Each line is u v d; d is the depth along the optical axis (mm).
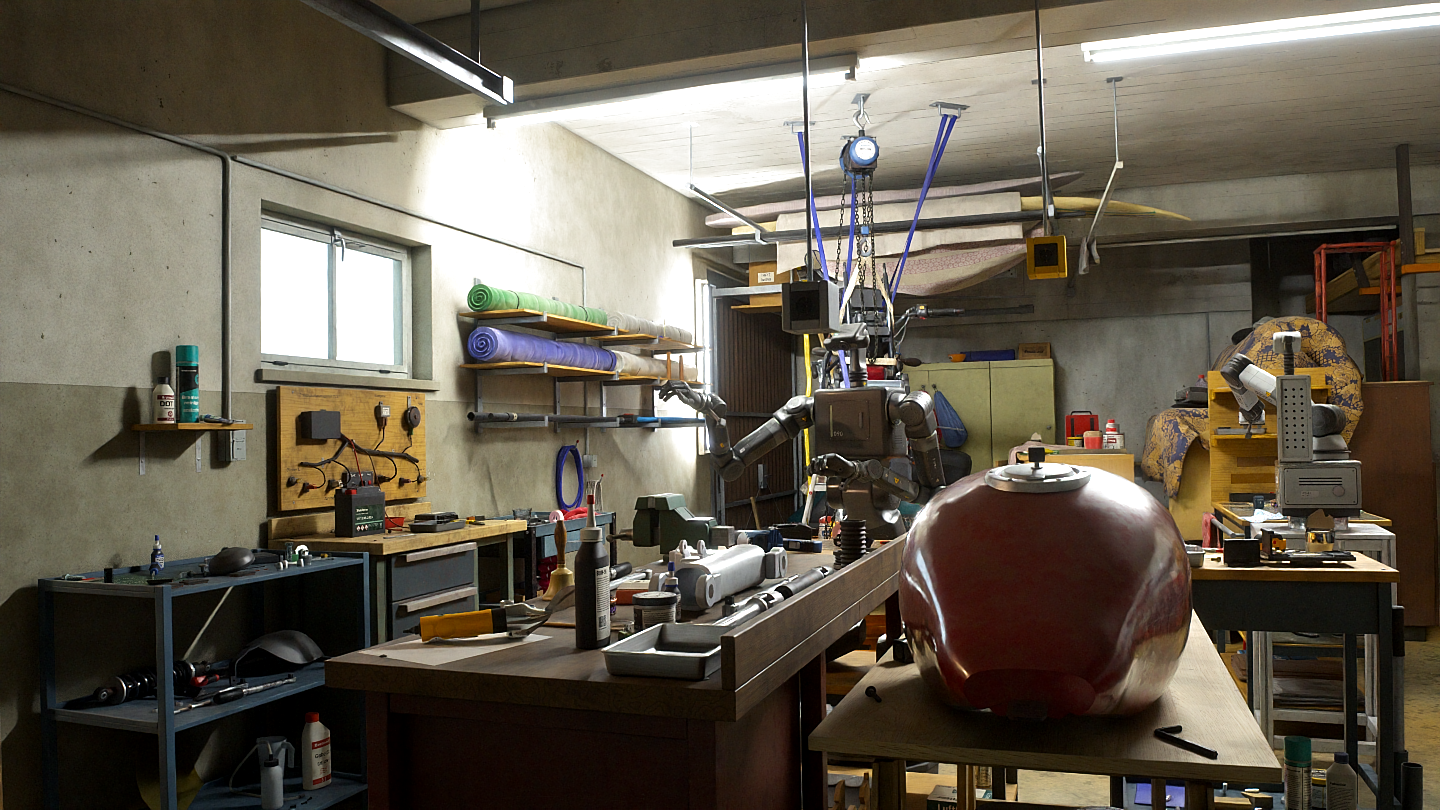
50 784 2680
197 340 3278
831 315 2370
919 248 6594
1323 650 3868
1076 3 3318
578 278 5786
